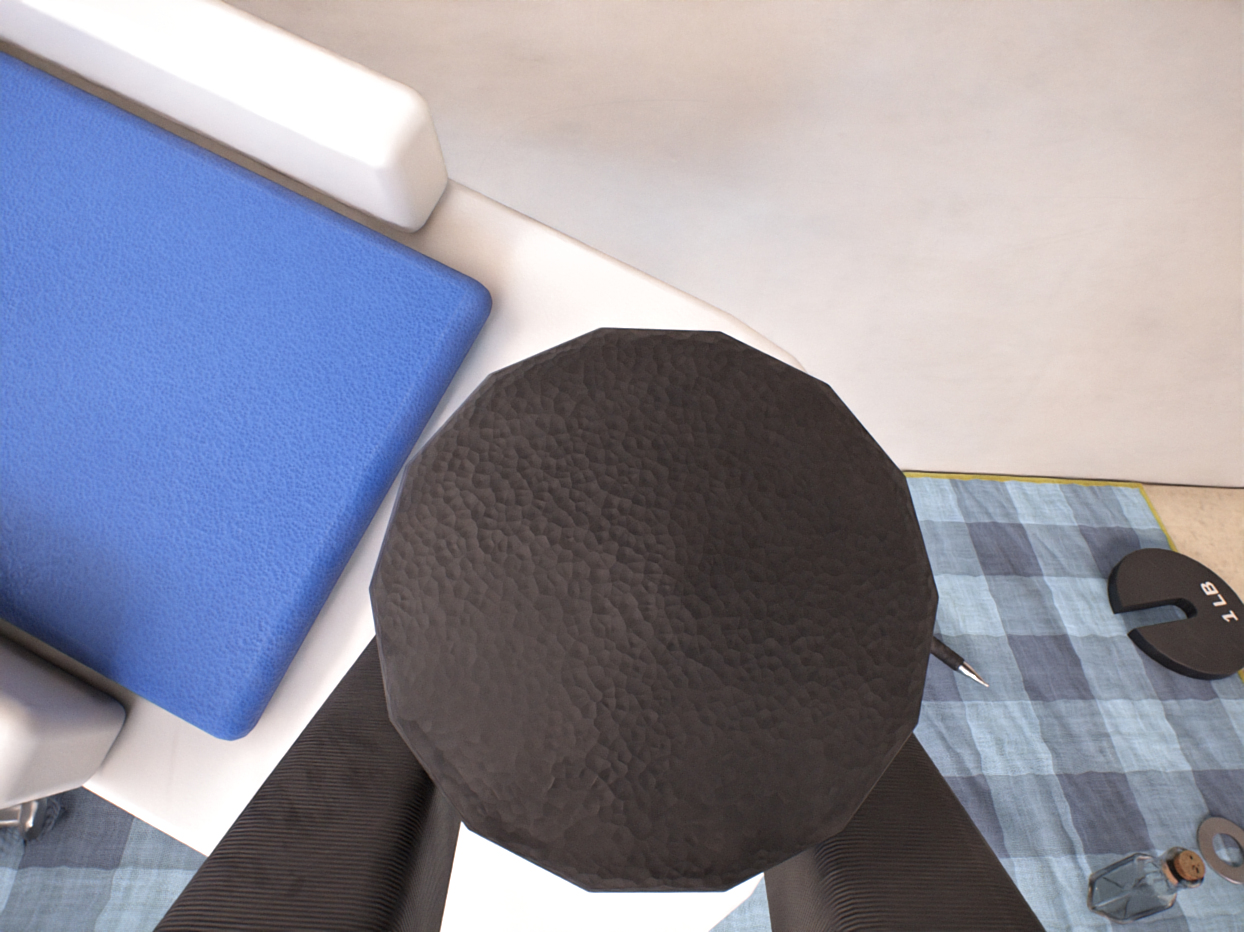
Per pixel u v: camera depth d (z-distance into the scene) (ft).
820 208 1.298
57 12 0.442
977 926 0.194
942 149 1.225
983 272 1.410
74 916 1.082
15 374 0.454
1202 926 1.262
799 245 1.351
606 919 0.444
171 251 0.473
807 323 1.484
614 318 0.514
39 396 0.452
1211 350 1.579
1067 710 1.487
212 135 0.503
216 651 0.430
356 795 0.215
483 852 0.447
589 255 0.521
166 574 0.437
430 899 0.227
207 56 0.434
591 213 1.287
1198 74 1.144
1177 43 1.109
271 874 0.193
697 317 0.516
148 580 0.435
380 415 0.460
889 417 1.692
